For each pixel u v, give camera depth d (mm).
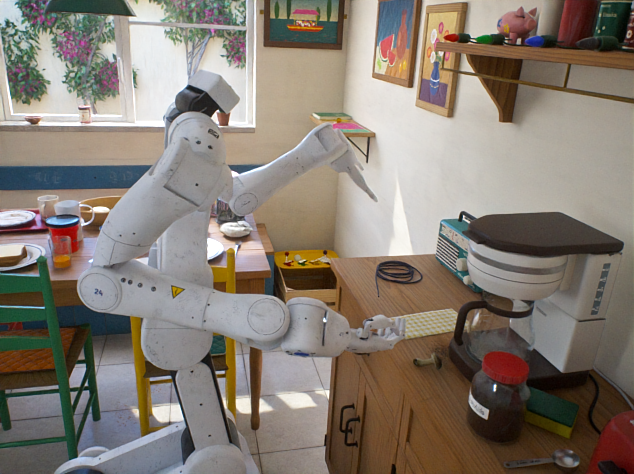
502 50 1147
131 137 2908
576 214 1225
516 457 909
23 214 2301
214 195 890
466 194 1719
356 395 1523
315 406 2372
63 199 2950
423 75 1967
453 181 1802
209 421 1309
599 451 729
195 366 1242
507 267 976
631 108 1062
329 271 3358
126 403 2334
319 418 2299
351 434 1588
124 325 2836
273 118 3034
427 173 2001
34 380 1752
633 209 1065
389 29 2286
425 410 1014
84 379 2038
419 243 2094
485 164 1601
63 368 1744
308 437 2188
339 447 1761
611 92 1111
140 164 2970
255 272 1922
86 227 2250
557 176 1285
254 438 2169
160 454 1461
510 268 974
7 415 2131
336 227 3326
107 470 1429
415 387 1079
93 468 1414
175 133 960
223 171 902
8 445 1805
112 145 2902
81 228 2108
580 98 1200
